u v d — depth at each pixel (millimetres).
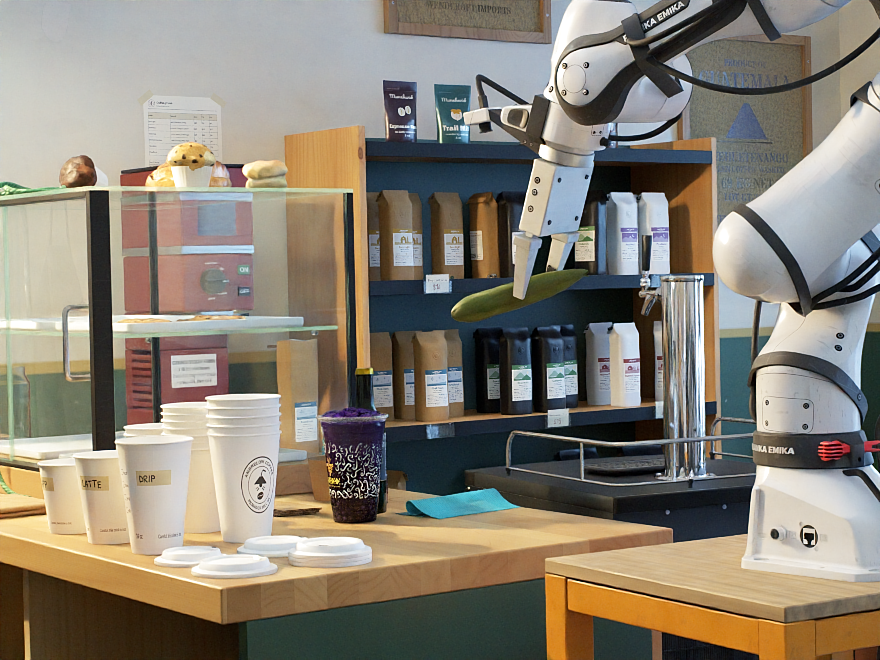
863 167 1910
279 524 2488
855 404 1995
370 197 4815
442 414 4806
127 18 4582
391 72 5040
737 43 5780
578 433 5421
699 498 3228
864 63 5984
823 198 1925
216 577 2051
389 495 2787
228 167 4343
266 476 2324
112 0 4558
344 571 2083
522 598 2228
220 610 1992
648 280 3507
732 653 3311
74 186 3046
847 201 1921
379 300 5010
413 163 5070
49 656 2490
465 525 2438
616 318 5501
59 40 4478
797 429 1978
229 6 4747
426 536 2344
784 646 1757
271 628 2026
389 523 2474
